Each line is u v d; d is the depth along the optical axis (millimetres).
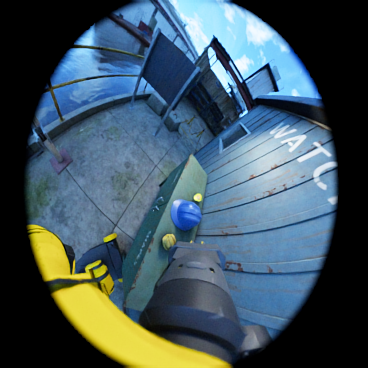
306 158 238
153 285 386
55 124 469
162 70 1086
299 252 145
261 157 601
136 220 1293
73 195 702
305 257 116
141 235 713
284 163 379
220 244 520
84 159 892
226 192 764
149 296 345
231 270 360
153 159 1860
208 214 790
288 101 392
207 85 4373
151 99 2079
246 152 810
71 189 692
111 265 734
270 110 743
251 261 309
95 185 967
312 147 204
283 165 386
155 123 2212
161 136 2232
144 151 1748
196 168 1049
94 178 973
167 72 1097
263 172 516
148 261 425
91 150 992
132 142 1592
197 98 4865
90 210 843
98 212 920
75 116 721
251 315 153
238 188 670
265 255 269
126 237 1105
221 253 130
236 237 460
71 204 661
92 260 601
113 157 1259
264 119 784
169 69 1053
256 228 381
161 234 537
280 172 392
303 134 279
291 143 366
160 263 466
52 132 457
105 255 729
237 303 228
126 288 340
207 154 1734
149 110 2190
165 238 494
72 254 71
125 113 1604
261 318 121
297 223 202
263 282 207
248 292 228
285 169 363
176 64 971
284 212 283
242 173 716
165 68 1052
